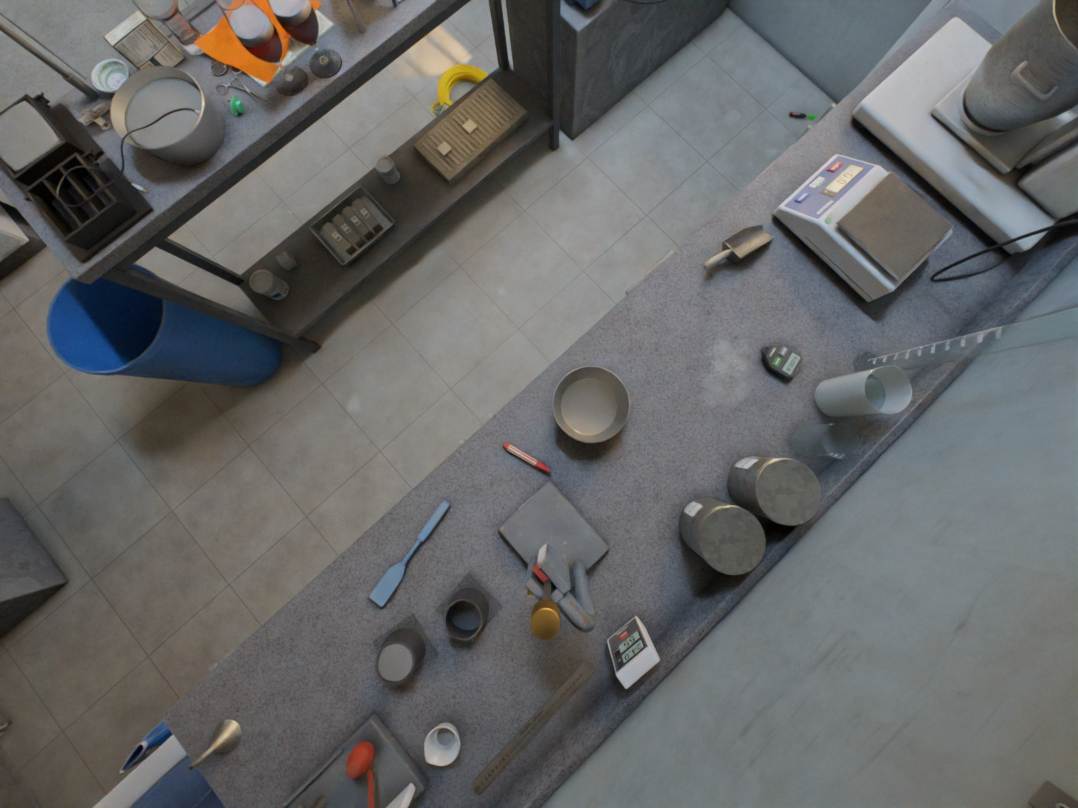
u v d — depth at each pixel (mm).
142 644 1557
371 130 1840
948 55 811
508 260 1757
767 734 448
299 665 711
